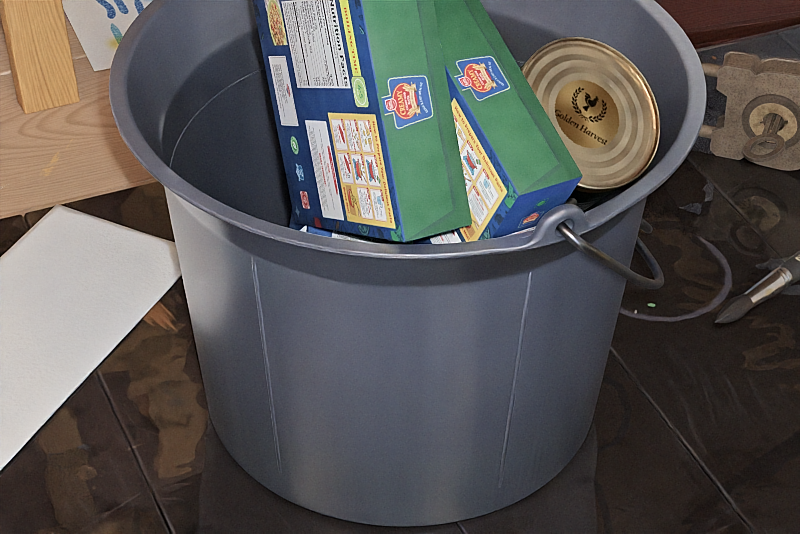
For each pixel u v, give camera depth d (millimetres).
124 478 1069
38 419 1101
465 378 957
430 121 862
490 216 877
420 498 1021
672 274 1220
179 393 1125
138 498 1057
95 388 1127
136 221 1255
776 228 1260
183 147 1053
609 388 1134
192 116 1060
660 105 1009
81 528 1038
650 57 1030
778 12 1510
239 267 938
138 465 1080
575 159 910
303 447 1009
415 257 865
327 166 920
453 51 881
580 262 938
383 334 929
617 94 931
